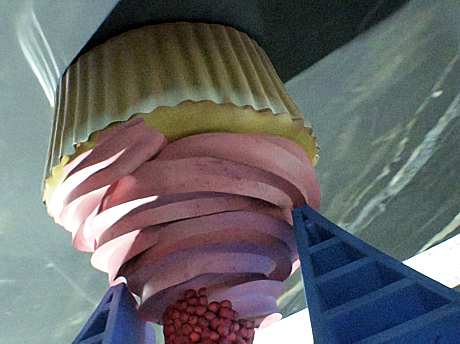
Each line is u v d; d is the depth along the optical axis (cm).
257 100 18.9
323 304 15.4
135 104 17.9
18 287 29.7
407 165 29.1
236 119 18.4
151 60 18.7
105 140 18.0
